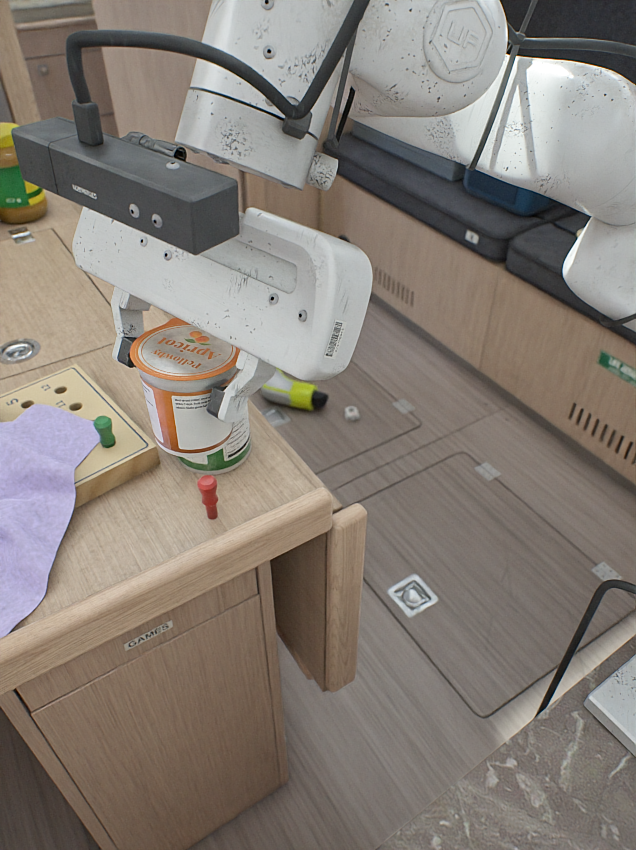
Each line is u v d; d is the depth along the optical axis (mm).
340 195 2180
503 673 1241
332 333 336
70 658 509
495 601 1358
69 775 719
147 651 668
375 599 1363
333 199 2225
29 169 327
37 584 530
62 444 625
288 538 579
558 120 437
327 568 673
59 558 558
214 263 365
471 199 1756
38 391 689
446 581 1395
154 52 2037
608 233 506
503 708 1191
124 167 289
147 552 562
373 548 1461
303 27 321
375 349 2031
